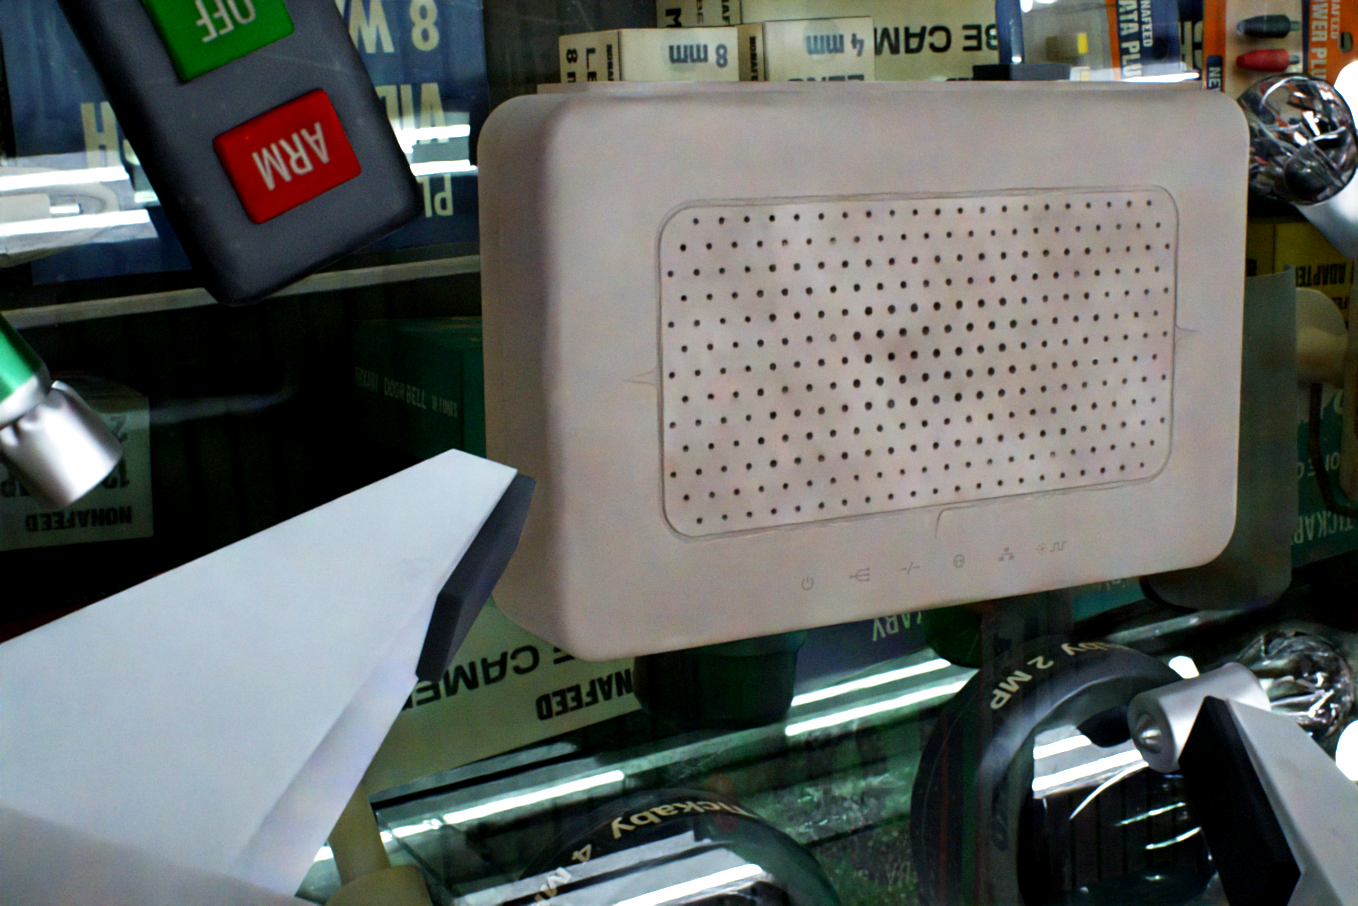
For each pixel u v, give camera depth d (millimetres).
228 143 251
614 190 264
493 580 158
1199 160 314
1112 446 315
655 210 267
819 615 291
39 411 245
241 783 98
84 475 248
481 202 279
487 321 281
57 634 109
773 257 278
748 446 280
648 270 268
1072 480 311
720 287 274
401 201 265
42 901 56
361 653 119
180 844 91
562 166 260
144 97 247
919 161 288
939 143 289
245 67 252
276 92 255
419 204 268
